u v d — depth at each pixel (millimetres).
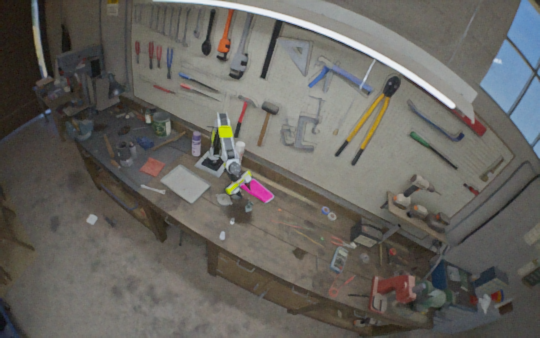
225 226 1145
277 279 1121
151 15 992
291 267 1072
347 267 1156
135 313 1201
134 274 1433
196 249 1823
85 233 1467
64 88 1735
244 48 1030
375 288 1052
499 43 421
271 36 915
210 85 1243
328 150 1215
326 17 392
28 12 925
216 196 1255
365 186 1260
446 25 540
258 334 1405
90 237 1468
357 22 381
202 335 1274
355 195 1337
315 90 1020
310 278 1049
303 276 1049
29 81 1659
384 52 367
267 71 1043
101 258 1390
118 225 1685
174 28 1045
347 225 1414
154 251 1658
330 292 1006
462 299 1035
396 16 637
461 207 1008
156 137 1495
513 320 972
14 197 1201
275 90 1108
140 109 1644
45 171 1650
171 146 1466
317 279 1050
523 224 777
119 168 1157
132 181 1135
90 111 1613
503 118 606
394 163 1077
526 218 743
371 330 1419
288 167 1421
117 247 1532
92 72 1409
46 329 672
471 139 764
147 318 1214
